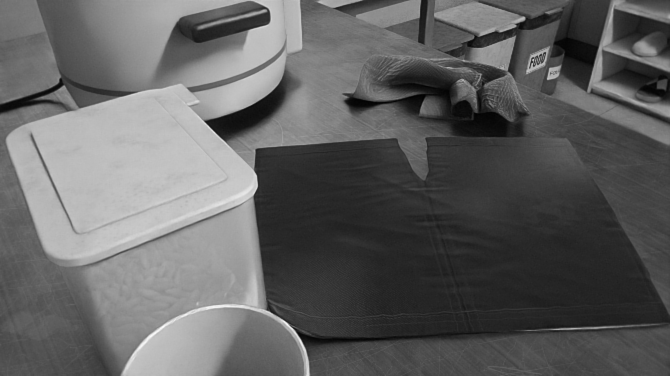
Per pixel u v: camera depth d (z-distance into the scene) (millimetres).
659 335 350
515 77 2319
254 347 258
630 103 2497
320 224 443
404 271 399
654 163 510
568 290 380
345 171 504
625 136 550
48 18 519
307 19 852
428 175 496
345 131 569
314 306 372
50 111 621
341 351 346
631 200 465
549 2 2243
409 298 377
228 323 252
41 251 428
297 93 643
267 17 505
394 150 532
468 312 366
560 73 2815
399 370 334
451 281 390
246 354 262
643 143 539
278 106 617
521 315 363
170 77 519
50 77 697
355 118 591
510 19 2082
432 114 592
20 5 1318
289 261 407
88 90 539
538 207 456
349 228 439
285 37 623
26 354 348
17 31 1340
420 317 364
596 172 500
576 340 348
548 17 2212
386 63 643
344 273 398
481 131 564
